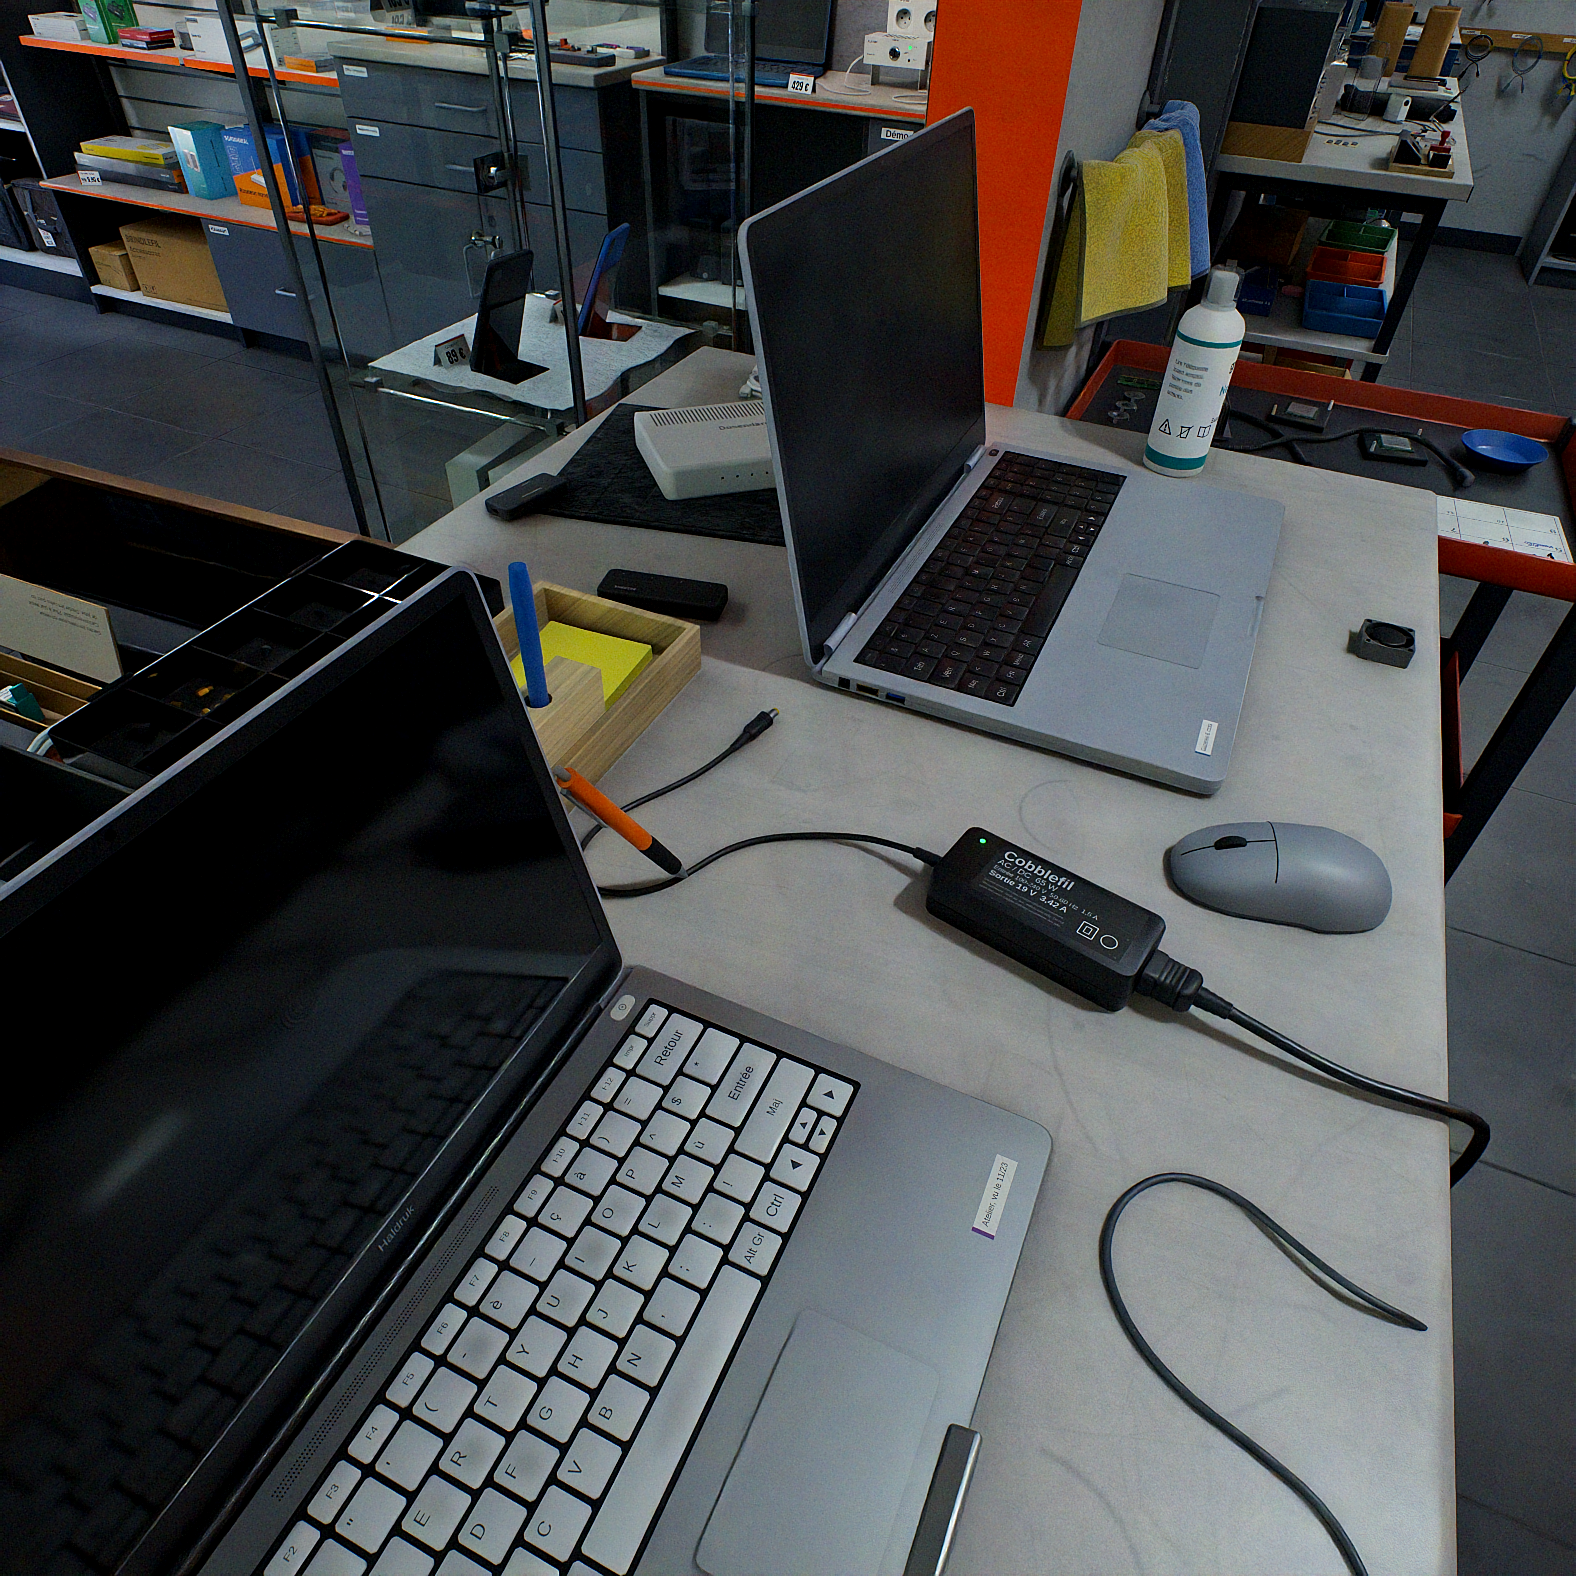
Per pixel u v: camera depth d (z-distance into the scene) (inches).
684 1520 13.36
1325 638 30.02
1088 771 25.31
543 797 17.37
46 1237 11.01
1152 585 30.65
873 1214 16.43
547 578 31.07
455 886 15.79
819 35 98.98
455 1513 13.34
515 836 16.87
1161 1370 15.21
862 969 20.62
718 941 21.03
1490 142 184.51
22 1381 10.97
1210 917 21.94
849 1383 14.54
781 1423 14.14
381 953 14.64
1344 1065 19.33
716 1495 13.57
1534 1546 43.77
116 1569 12.19
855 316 26.45
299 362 135.45
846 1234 16.18
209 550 52.91
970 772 25.14
